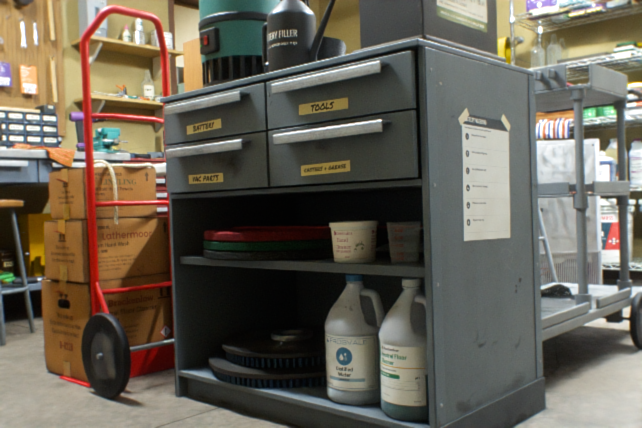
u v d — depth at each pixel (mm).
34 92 4060
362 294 1607
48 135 3824
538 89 2187
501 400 1568
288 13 1630
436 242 1375
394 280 2047
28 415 1845
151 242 2299
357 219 2137
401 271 1435
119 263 2206
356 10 5765
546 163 3620
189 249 2003
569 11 4235
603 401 1792
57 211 2285
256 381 1813
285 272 2298
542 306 2226
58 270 2219
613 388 1909
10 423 1779
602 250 3993
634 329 2318
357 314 1568
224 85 1747
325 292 2243
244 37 1846
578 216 2129
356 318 1563
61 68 4233
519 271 1652
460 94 1455
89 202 2105
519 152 1660
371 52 1417
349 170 1470
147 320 2279
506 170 1607
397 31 1449
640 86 3851
